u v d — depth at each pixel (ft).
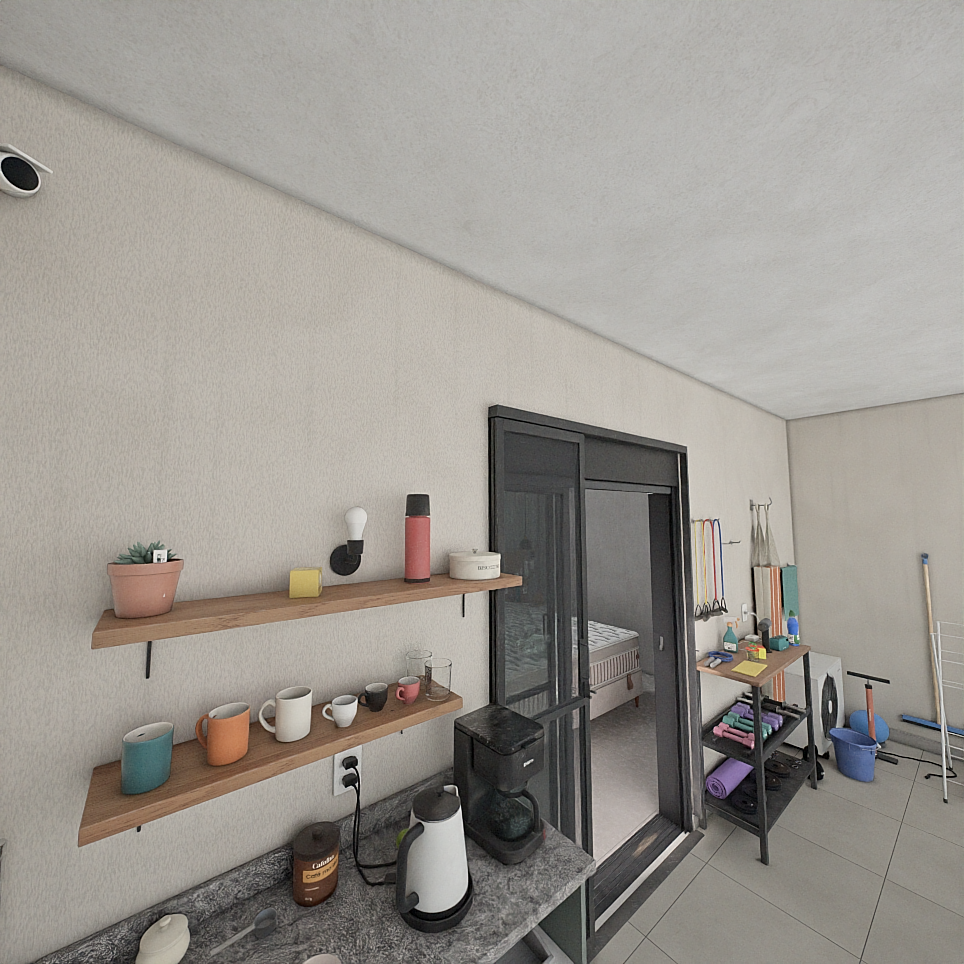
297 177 3.641
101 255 2.983
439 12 2.451
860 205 3.990
